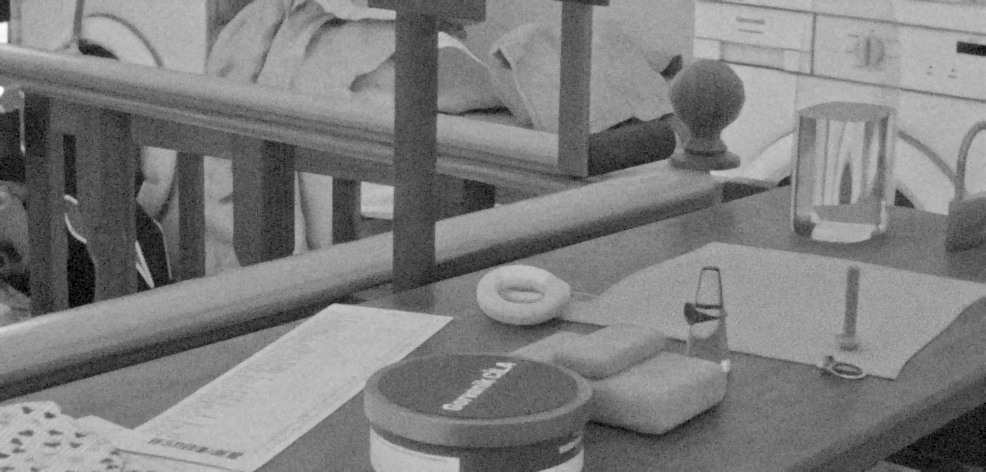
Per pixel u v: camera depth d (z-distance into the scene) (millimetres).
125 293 2199
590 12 1126
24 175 3523
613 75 3257
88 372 1015
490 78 3240
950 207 1221
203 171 2105
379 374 828
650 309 1072
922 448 1348
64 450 806
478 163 1635
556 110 3109
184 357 968
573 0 1105
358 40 3222
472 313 1061
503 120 3329
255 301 1107
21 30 3845
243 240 1861
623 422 868
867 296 1109
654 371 890
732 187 1714
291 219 1868
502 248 1273
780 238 1253
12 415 828
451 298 1091
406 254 1138
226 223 3381
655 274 1148
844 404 914
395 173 1133
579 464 809
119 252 2043
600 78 3219
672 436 866
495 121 3322
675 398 864
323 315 1049
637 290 1111
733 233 1265
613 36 3335
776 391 933
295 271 1153
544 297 1045
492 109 3427
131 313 1054
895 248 1232
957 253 1222
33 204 2255
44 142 2221
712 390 893
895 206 1359
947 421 944
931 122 2539
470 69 3335
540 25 3280
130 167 2032
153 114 1918
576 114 1143
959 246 1229
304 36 3223
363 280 1173
